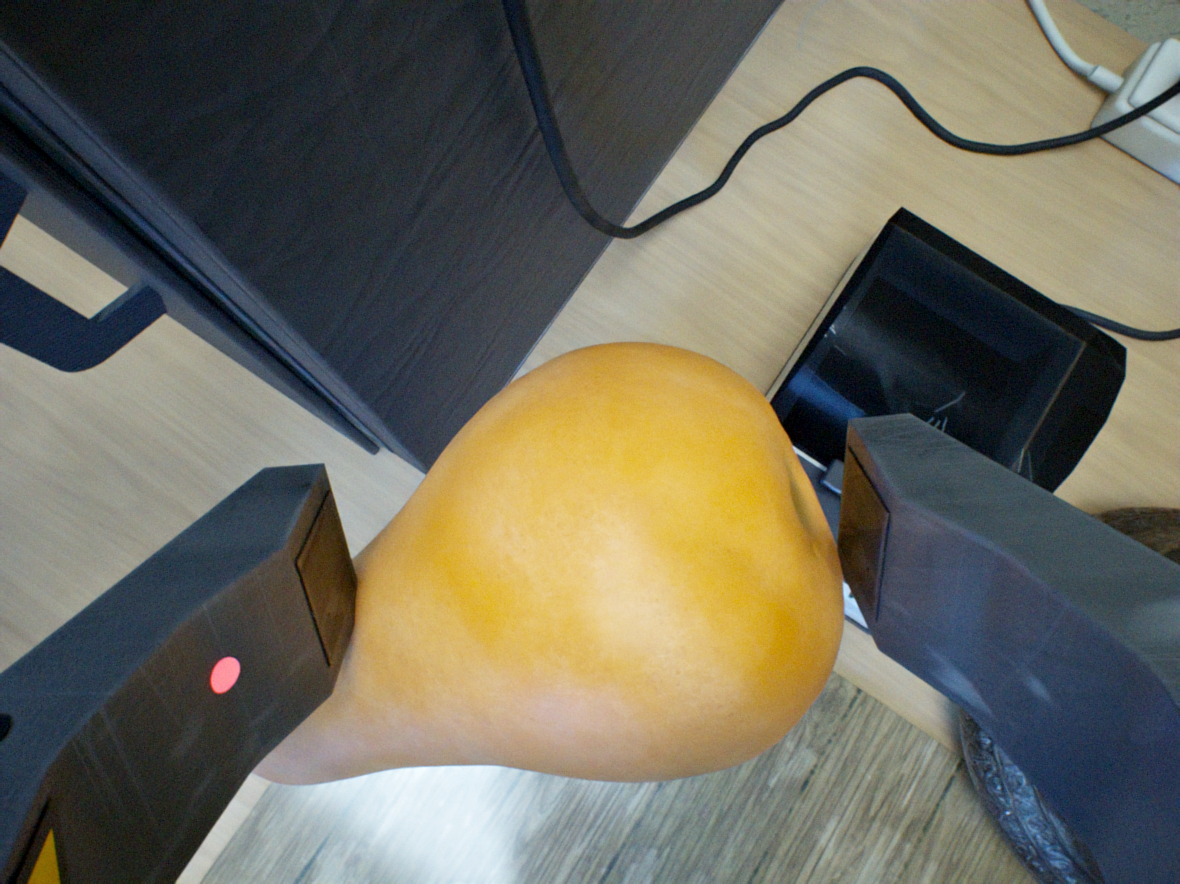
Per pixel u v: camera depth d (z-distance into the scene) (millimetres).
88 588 450
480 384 419
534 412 109
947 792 449
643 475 101
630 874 434
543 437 105
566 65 266
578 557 99
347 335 239
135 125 126
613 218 466
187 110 133
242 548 100
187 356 477
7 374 470
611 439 103
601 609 98
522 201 307
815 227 510
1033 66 538
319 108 163
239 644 97
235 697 98
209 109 137
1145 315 509
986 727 99
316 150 171
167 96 128
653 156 462
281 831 430
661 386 109
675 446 103
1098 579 84
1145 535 411
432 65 192
